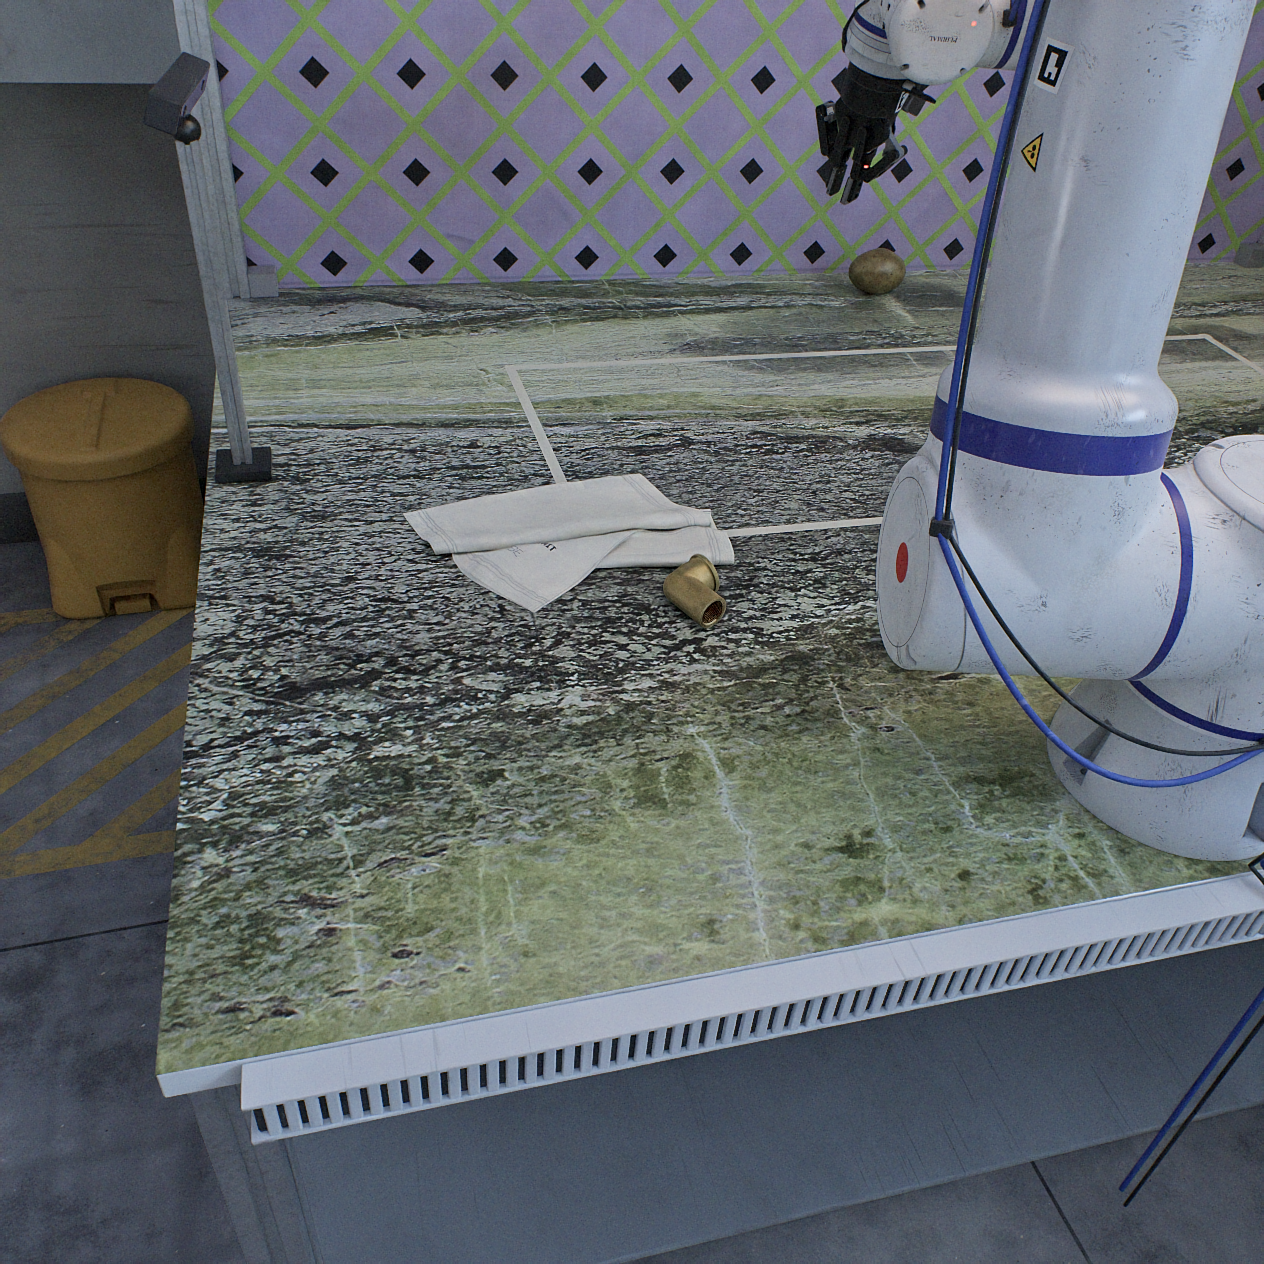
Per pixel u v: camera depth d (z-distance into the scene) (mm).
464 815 846
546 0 1513
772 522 1217
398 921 765
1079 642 750
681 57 1602
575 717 943
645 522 1159
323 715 924
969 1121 1292
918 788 902
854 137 1339
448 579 1091
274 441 1288
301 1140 1223
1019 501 710
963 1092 1321
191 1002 705
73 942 1675
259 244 1615
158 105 922
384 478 1238
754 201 1763
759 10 1589
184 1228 1362
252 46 1459
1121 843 868
